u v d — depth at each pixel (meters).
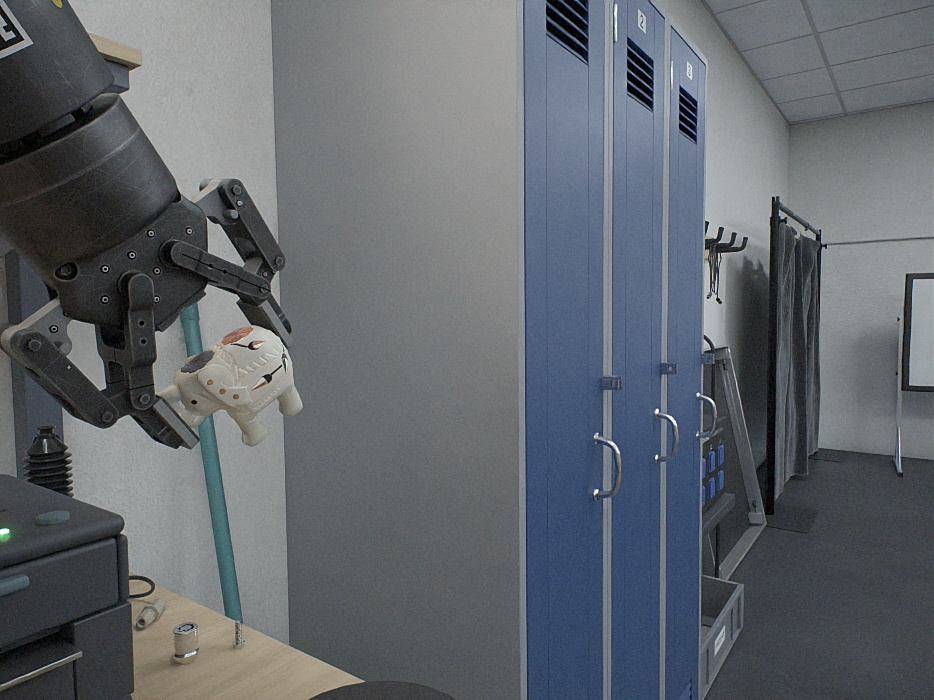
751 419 4.434
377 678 1.029
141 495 0.934
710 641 1.954
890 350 5.005
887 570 2.848
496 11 0.828
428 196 0.912
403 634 0.990
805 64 4.011
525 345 0.855
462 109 0.869
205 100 1.001
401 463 0.972
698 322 1.526
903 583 2.715
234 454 1.059
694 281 1.490
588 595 1.041
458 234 0.884
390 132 0.948
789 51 3.805
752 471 3.430
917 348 4.538
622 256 1.123
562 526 0.957
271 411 1.118
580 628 1.019
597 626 1.074
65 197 0.254
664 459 1.281
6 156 0.250
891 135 4.927
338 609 1.076
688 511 1.498
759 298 4.549
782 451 3.880
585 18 0.987
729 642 2.214
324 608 1.097
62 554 0.435
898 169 4.913
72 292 0.282
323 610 1.099
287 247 1.102
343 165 1.010
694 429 1.521
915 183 4.856
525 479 0.862
